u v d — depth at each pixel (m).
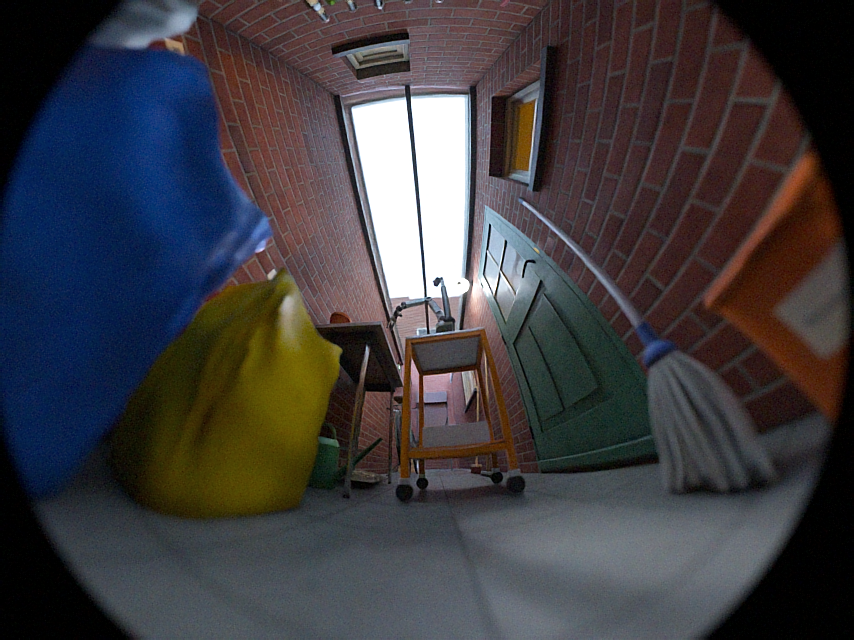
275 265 0.723
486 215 1.609
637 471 0.233
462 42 0.475
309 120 0.775
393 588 0.085
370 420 1.843
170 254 0.121
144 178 0.070
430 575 0.107
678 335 0.225
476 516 0.304
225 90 0.250
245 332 0.275
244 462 0.197
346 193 1.505
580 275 0.587
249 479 0.195
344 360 1.243
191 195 0.138
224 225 0.199
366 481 0.716
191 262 0.155
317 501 0.365
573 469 0.534
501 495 0.476
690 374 0.121
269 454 0.252
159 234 0.103
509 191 1.060
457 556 0.144
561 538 0.129
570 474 0.509
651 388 0.186
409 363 0.955
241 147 0.413
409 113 1.199
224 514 0.126
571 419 0.632
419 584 0.092
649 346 0.207
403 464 0.610
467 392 3.513
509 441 0.593
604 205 0.402
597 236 0.466
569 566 0.074
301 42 0.329
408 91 1.045
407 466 0.603
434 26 0.365
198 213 0.155
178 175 0.113
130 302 0.080
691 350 0.191
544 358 0.905
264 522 0.161
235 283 0.507
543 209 0.751
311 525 0.205
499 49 0.496
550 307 0.830
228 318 0.305
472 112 1.217
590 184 0.431
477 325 2.388
